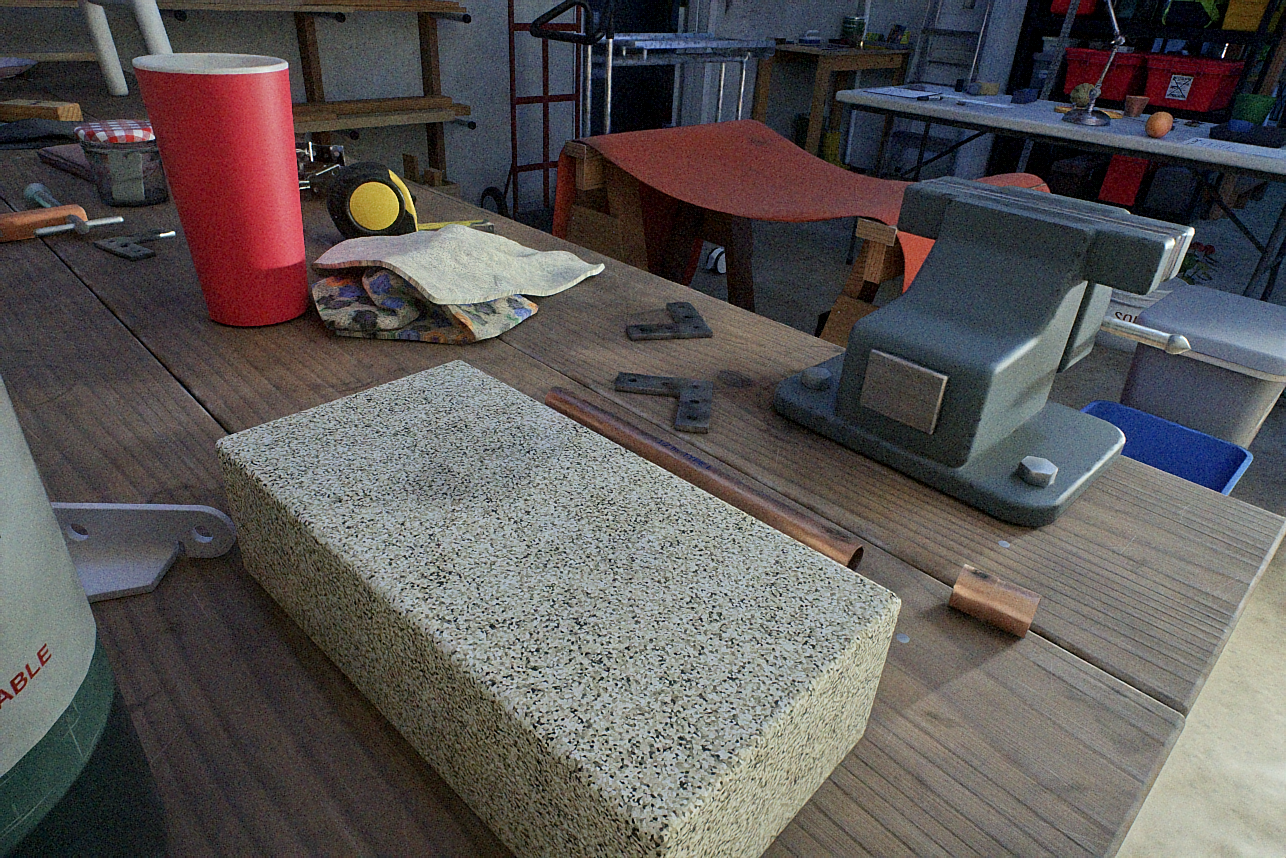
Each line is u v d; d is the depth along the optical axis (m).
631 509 0.275
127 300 0.576
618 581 0.242
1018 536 0.382
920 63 5.212
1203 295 1.791
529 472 0.292
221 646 0.295
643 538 0.261
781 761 0.212
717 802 0.186
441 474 0.288
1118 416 1.706
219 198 0.493
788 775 0.222
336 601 0.263
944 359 0.393
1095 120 2.846
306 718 0.269
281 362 0.502
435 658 0.220
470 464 0.294
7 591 0.156
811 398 0.466
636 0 5.591
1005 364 0.388
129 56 2.720
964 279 0.439
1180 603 0.346
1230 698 1.497
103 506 0.323
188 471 0.392
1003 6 4.757
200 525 0.328
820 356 0.555
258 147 0.490
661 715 0.199
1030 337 0.407
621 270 0.693
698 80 4.667
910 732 0.278
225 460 0.296
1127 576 0.360
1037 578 0.355
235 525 0.317
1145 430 1.676
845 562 0.341
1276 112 8.402
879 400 0.419
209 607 0.312
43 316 0.544
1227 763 1.368
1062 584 0.353
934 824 0.247
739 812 0.201
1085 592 0.349
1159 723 0.287
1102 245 0.406
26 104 1.090
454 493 0.278
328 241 0.720
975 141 5.120
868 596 0.242
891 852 0.239
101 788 0.189
